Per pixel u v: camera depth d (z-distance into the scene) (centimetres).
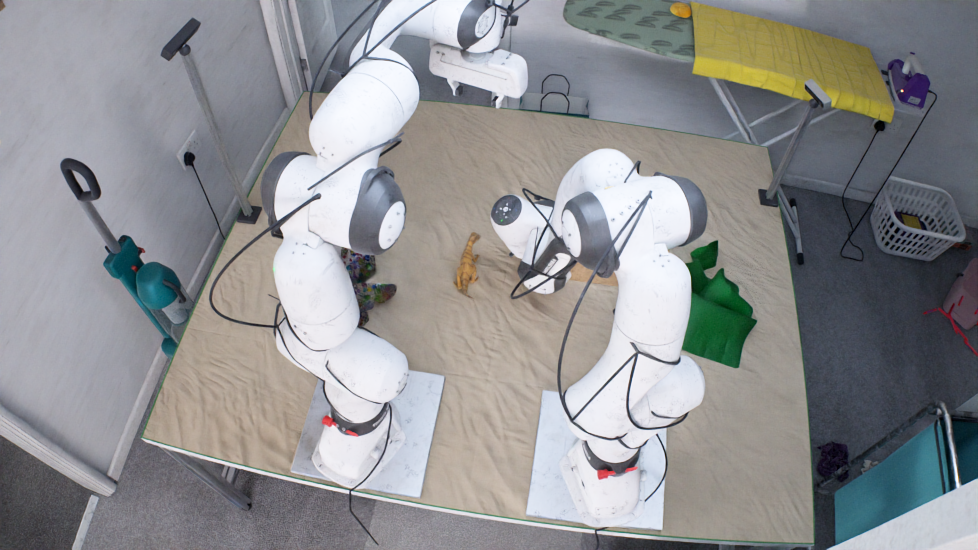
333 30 324.2
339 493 195.0
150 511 187.8
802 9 203.2
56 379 160.2
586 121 194.0
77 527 181.7
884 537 37.6
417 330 150.0
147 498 190.4
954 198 254.3
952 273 246.2
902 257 251.6
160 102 194.9
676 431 134.4
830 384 215.6
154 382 214.9
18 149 132.8
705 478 127.7
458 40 96.5
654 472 127.6
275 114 288.1
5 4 116.9
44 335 153.4
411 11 96.2
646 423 98.5
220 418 135.9
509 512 124.5
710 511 123.3
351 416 117.2
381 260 162.1
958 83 205.1
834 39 195.7
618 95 258.8
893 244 245.1
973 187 245.2
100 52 157.4
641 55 239.5
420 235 166.9
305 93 203.3
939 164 241.2
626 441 108.0
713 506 123.9
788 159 160.6
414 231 167.7
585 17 195.3
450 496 126.5
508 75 112.3
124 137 179.0
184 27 120.8
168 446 131.5
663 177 87.6
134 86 178.3
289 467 129.6
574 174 94.5
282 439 133.4
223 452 131.0
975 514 28.4
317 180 80.5
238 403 138.2
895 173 253.8
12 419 139.0
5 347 137.2
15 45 123.4
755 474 127.7
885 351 223.1
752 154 186.8
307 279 81.5
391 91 81.1
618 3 201.6
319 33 304.3
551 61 251.3
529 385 141.6
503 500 126.0
